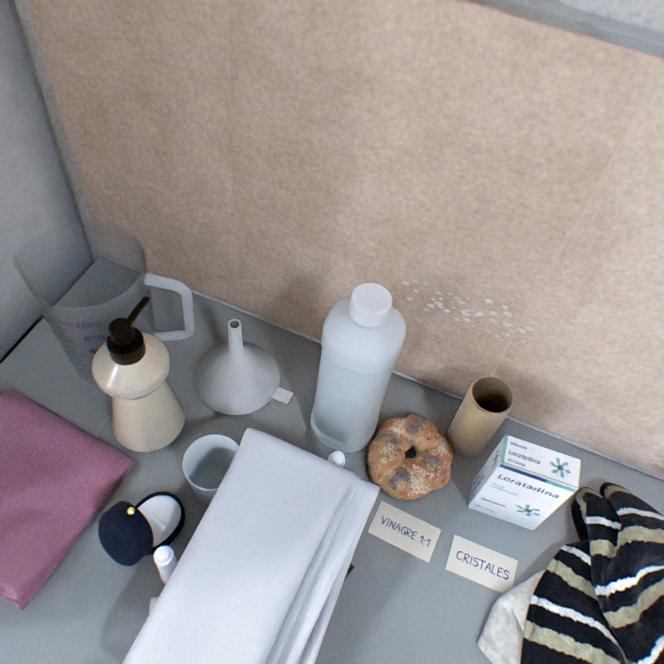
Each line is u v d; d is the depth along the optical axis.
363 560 0.583
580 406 0.632
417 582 0.575
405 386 0.705
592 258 0.493
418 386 0.707
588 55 0.382
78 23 0.519
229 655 0.458
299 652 0.482
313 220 0.585
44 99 0.627
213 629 0.469
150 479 0.609
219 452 0.607
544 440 0.681
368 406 0.572
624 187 0.437
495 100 0.427
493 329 0.598
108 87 0.560
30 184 0.652
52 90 0.612
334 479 0.540
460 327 0.615
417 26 0.410
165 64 0.516
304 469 0.543
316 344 0.728
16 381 0.658
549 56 0.392
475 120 0.444
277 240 0.626
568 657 0.530
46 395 0.652
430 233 0.540
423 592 0.571
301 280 0.659
